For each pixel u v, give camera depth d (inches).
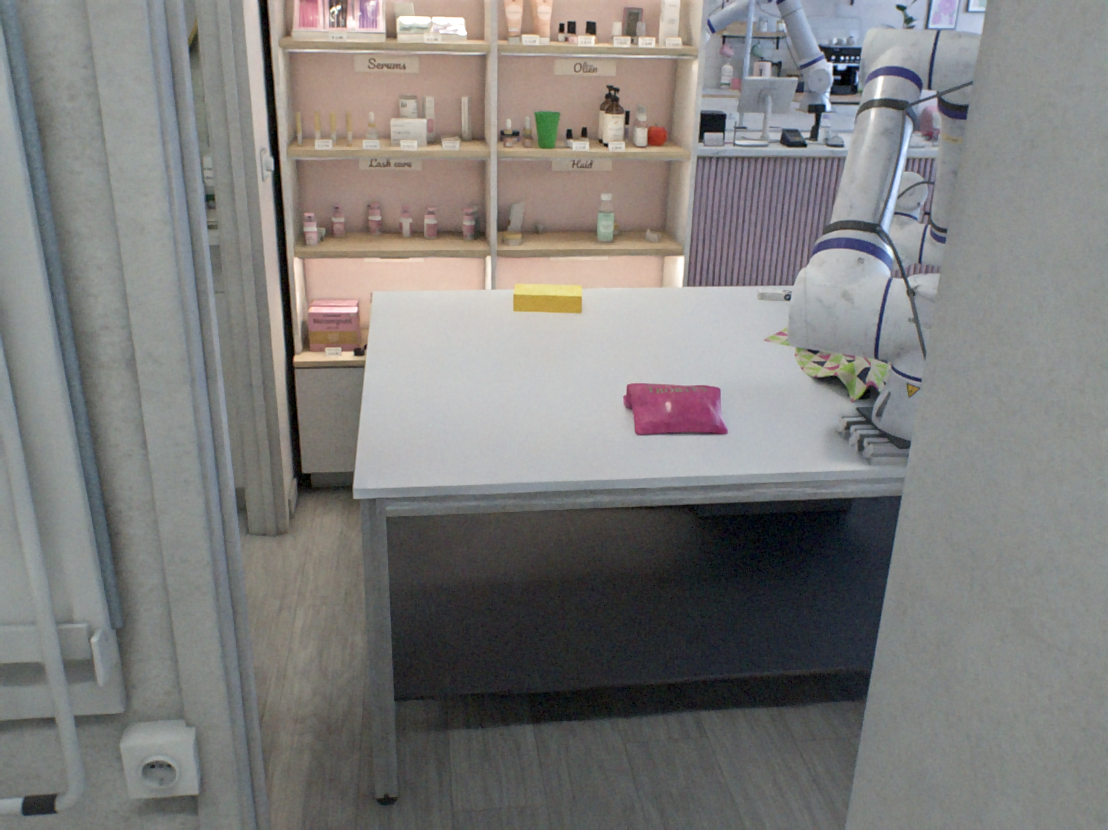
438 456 75.47
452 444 77.55
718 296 118.42
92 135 38.10
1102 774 36.08
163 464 42.80
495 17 114.39
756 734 90.53
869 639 88.50
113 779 49.12
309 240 123.21
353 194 130.06
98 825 50.03
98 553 42.97
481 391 88.11
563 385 89.95
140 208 38.78
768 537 105.01
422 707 92.89
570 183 133.14
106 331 40.93
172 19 38.53
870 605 93.53
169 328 40.73
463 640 86.96
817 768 86.68
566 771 85.63
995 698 42.53
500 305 112.84
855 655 86.27
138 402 42.21
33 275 37.23
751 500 75.30
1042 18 37.92
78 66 37.15
